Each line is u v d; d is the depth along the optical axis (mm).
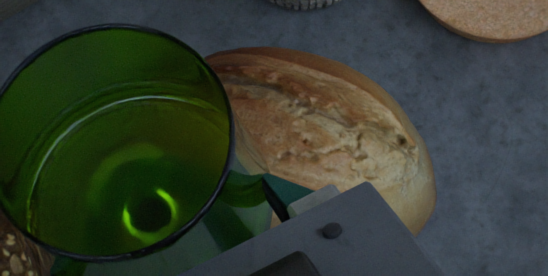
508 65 744
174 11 756
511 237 712
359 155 652
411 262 432
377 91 669
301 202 480
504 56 746
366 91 663
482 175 723
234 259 455
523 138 730
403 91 739
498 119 734
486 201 719
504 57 746
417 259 432
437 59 746
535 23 730
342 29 752
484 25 730
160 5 758
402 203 664
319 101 656
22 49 750
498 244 711
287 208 482
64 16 756
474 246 711
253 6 757
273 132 647
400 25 752
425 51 747
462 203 718
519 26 730
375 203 456
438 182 722
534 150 728
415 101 738
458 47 748
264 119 649
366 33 751
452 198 719
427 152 687
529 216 716
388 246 440
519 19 731
